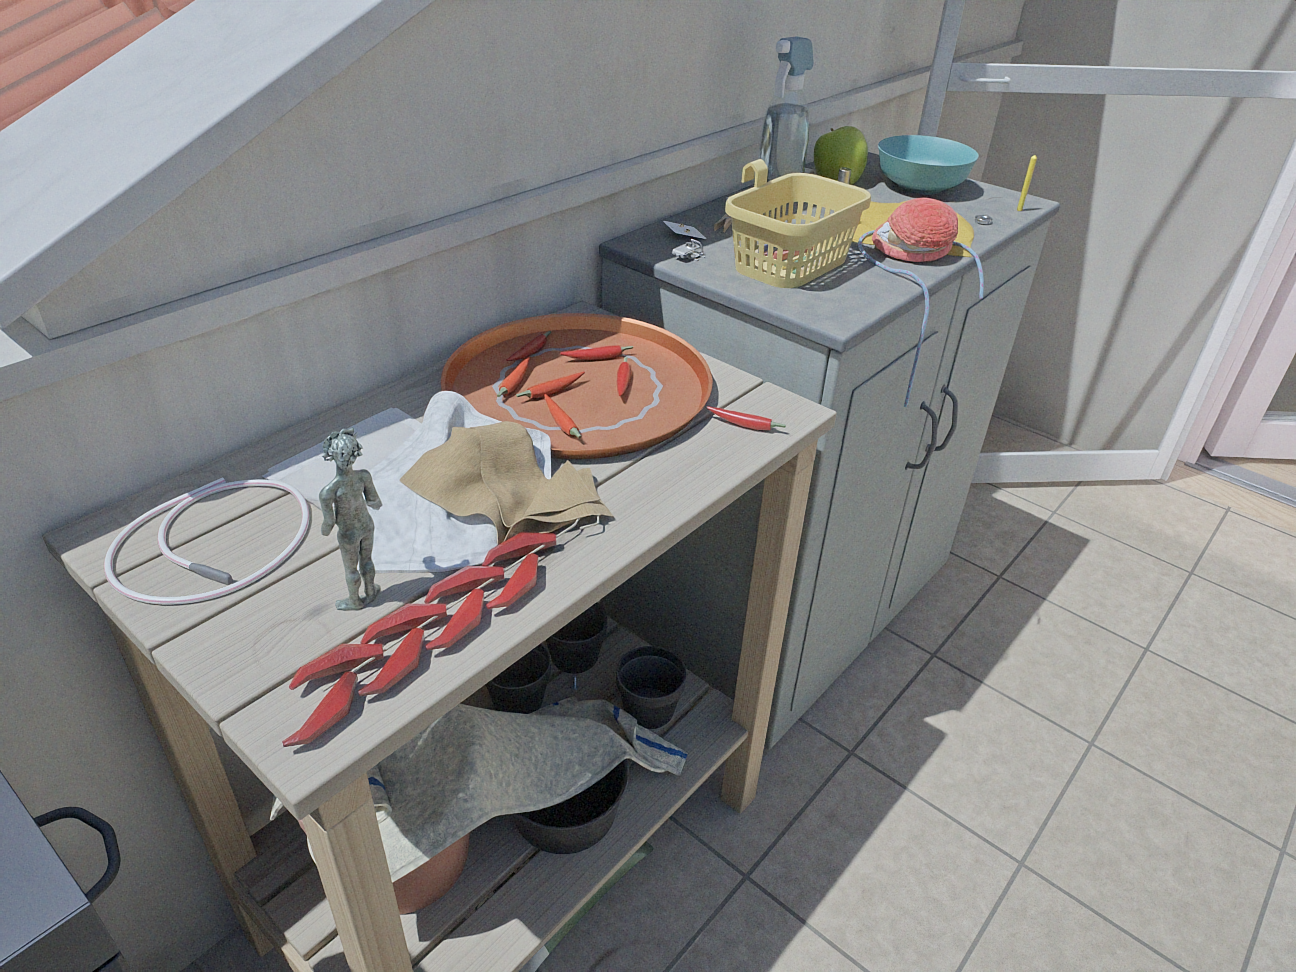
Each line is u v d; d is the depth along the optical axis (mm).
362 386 1153
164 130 866
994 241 1427
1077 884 1512
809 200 1361
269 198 960
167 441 984
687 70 1375
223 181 916
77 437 909
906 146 1655
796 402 1167
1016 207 1557
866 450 1364
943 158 1648
